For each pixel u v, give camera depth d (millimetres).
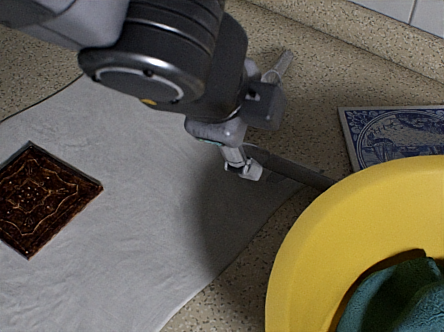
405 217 478
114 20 225
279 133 630
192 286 506
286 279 389
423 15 680
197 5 244
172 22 238
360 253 480
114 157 603
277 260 399
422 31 673
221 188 578
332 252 450
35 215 542
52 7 206
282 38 741
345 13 709
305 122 641
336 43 736
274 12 779
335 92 675
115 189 576
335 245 450
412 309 436
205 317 487
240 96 328
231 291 504
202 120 334
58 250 528
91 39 228
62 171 579
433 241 496
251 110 342
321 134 630
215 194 573
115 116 643
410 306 441
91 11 213
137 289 503
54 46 726
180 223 550
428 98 671
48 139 620
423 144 614
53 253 526
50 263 519
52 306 491
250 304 496
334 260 458
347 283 488
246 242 536
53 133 625
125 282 508
